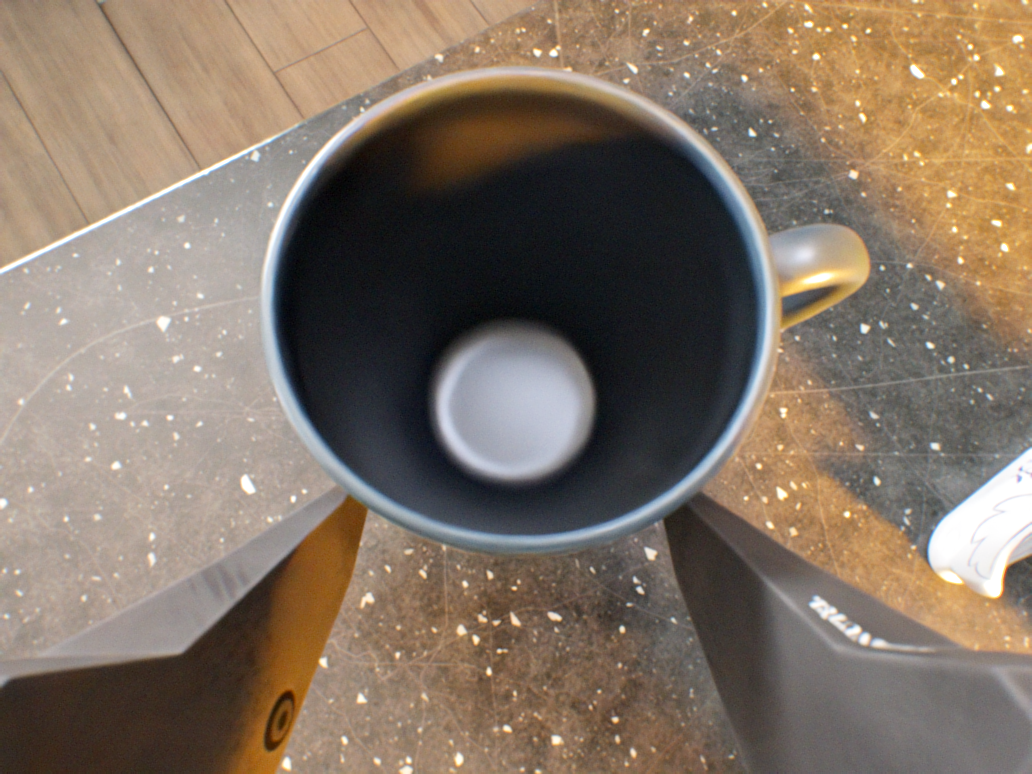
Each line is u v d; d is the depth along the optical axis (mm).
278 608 87
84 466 179
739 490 187
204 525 176
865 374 199
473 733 166
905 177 220
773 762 84
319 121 213
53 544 173
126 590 171
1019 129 228
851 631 72
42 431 181
